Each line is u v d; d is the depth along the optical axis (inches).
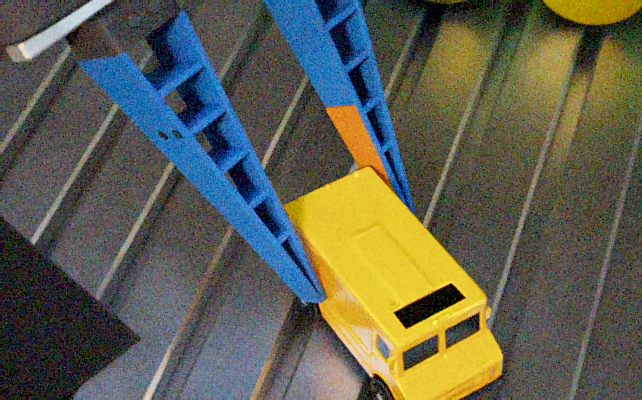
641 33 22.49
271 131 21.06
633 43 22.33
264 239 17.28
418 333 16.63
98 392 17.91
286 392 17.90
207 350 18.34
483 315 17.20
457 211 19.98
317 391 17.89
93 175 21.14
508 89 21.63
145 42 22.46
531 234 20.24
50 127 21.18
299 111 21.85
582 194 20.13
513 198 20.09
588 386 18.44
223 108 16.61
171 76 16.27
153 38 16.77
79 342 18.38
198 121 16.44
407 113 21.29
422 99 21.50
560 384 17.91
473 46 22.31
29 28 14.85
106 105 21.49
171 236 19.68
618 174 20.39
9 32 14.90
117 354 18.25
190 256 19.43
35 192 20.28
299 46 18.10
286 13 17.85
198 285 19.08
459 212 19.92
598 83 21.70
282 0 17.74
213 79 16.47
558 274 19.14
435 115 21.26
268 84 21.76
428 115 21.26
